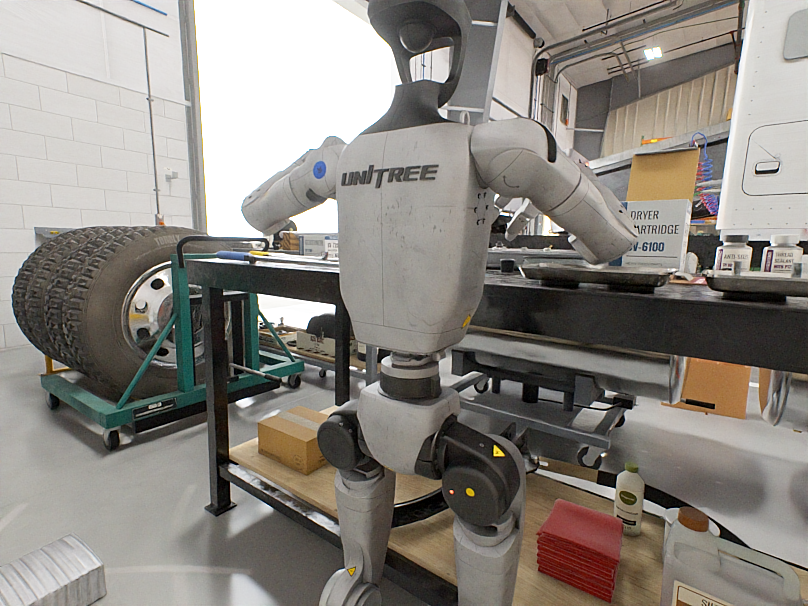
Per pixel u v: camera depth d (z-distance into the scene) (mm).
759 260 3653
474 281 555
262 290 1189
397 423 579
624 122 15289
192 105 4728
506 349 2052
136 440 2081
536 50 12400
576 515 1093
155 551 1357
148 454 1949
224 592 1204
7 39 3574
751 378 3285
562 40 12448
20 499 1621
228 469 1493
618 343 659
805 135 2866
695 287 782
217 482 1524
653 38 11570
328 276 1026
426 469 576
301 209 693
